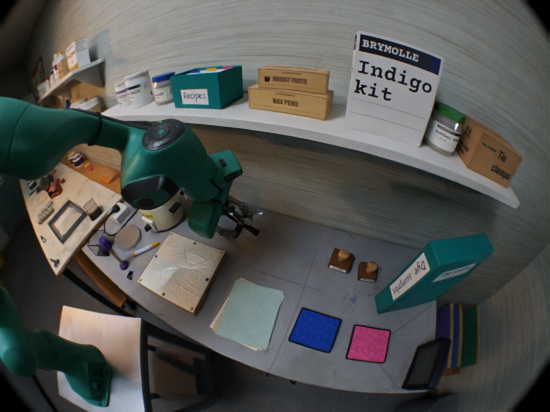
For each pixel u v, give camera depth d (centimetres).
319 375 39.1
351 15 30.8
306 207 75.5
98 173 113.3
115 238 68.1
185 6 38.2
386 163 52.6
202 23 41.8
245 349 45.3
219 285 59.8
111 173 106.6
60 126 16.7
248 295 57.1
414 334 43.5
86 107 64.1
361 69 28.1
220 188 40.2
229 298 56.2
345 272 61.7
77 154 120.5
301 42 39.7
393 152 31.1
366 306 53.5
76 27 45.0
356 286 58.9
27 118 10.7
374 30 31.3
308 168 64.2
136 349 38.2
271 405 81.2
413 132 31.5
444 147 30.6
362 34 23.7
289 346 46.1
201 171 34.1
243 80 51.7
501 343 35.6
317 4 31.4
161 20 42.5
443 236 58.8
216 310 53.6
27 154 11.9
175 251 65.4
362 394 81.0
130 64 57.4
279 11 35.3
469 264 31.9
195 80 39.8
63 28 44.7
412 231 63.6
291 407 79.7
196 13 39.6
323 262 66.2
